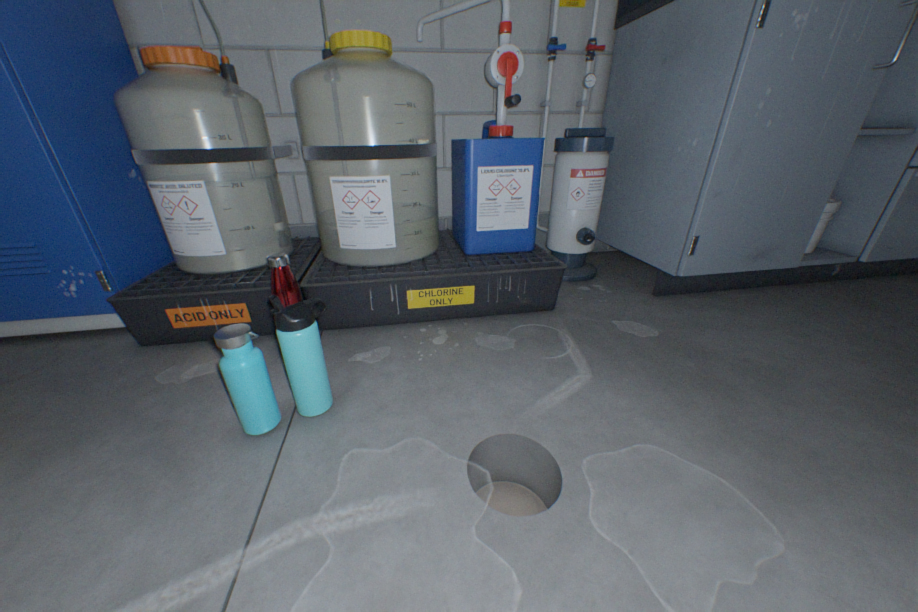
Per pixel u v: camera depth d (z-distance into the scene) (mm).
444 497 539
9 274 889
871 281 1277
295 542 482
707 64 922
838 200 1167
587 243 1258
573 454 608
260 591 430
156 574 448
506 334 980
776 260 1103
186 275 993
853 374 790
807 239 1086
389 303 999
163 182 873
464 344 937
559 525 497
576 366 839
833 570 439
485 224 1074
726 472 569
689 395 738
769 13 793
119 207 992
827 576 433
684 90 1000
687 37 976
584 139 1136
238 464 599
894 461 581
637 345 917
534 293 1060
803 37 827
